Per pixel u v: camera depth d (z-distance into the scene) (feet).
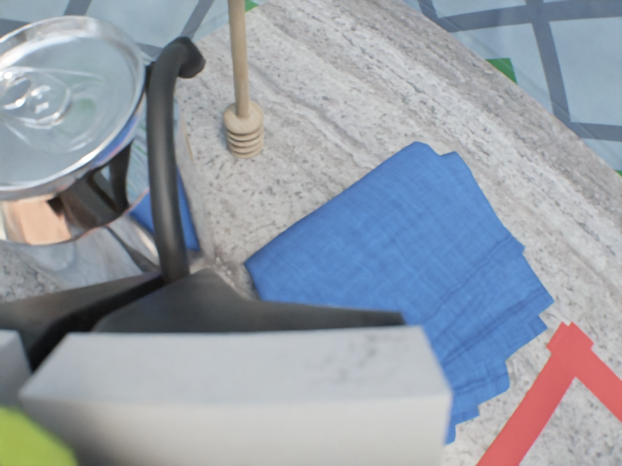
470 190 0.749
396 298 0.640
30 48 0.337
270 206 0.743
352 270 0.640
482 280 0.672
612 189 0.831
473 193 0.754
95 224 0.317
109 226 0.326
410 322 0.628
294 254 0.637
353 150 0.801
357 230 0.658
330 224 0.659
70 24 0.343
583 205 0.806
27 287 0.649
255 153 0.771
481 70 0.920
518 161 0.830
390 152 0.807
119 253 0.369
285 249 0.642
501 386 0.624
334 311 0.178
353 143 0.808
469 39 0.928
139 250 0.388
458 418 0.598
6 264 0.659
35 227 0.301
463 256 0.683
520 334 0.651
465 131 0.845
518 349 0.681
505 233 0.726
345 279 0.633
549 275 0.739
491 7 0.829
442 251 0.676
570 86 0.813
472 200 0.739
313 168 0.779
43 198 0.290
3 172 0.289
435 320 0.632
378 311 0.174
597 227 0.789
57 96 0.316
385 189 0.698
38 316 0.177
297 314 0.176
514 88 0.910
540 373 0.666
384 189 0.698
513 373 0.664
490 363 0.630
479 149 0.831
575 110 0.840
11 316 0.176
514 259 0.711
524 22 0.796
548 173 0.827
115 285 0.268
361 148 0.805
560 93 0.843
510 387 0.655
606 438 0.627
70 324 0.185
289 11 0.936
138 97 0.308
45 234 0.306
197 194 0.468
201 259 0.552
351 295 0.628
